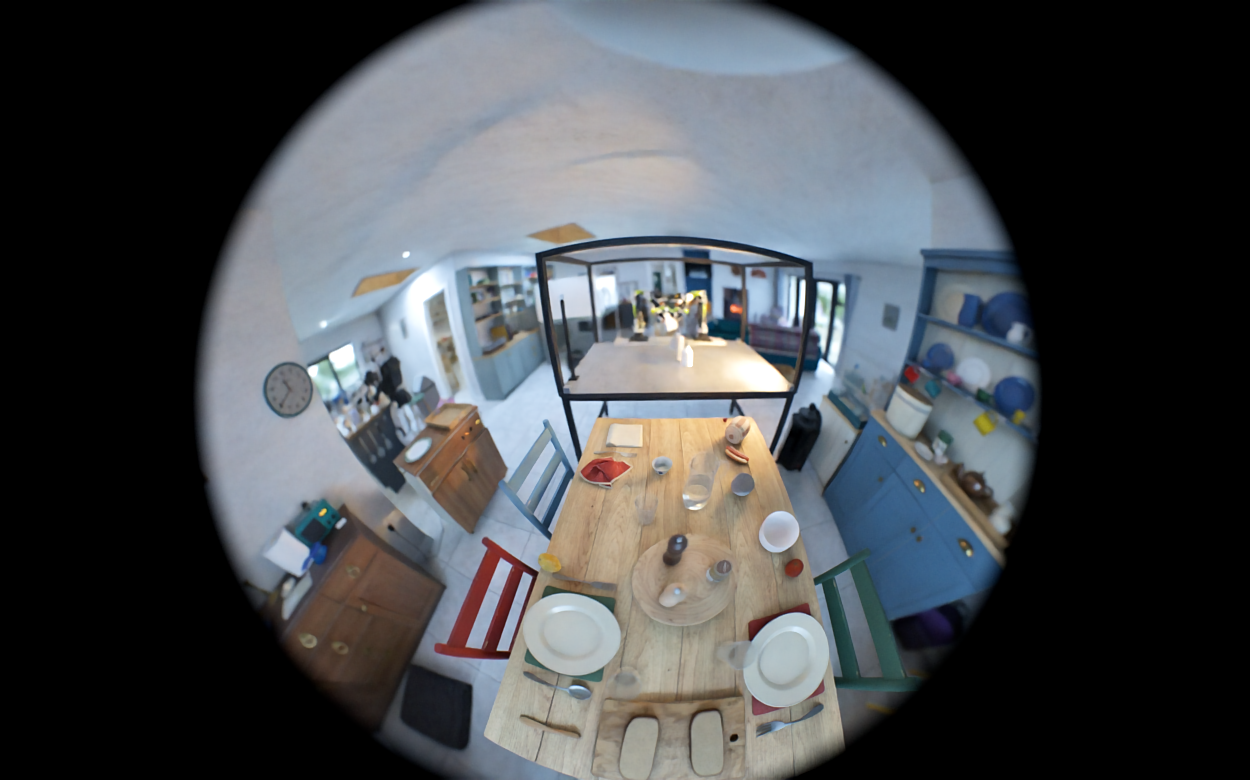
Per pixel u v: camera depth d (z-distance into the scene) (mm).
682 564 477
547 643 267
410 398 1442
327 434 390
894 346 1321
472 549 1088
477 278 2701
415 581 521
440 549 999
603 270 6077
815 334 2768
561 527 662
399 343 2969
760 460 820
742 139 448
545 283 985
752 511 613
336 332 1586
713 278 5655
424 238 1187
